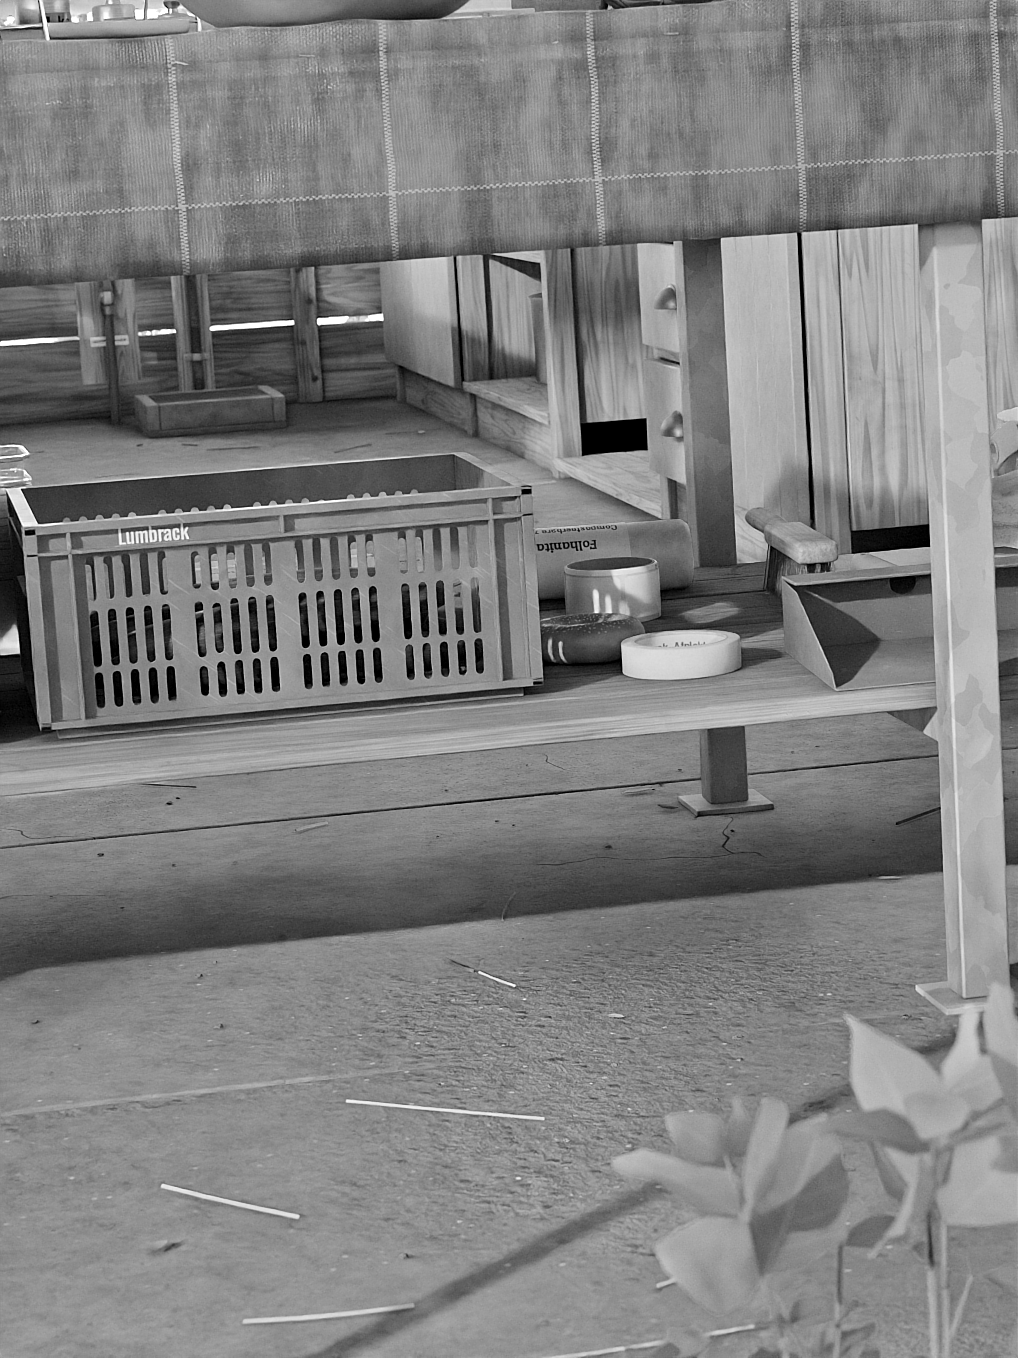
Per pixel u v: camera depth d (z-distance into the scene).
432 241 2.468
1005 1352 1.951
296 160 2.440
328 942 3.004
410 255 2.467
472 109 2.459
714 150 2.497
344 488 2.960
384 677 2.707
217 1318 2.085
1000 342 4.720
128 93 2.411
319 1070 2.602
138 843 3.460
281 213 2.444
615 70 2.474
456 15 2.802
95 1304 2.123
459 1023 2.709
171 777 2.569
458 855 3.316
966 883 2.657
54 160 2.407
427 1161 2.363
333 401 8.445
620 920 3.019
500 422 7.089
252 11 2.513
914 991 2.722
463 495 2.687
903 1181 2.259
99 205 2.418
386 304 8.214
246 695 2.688
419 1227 2.226
